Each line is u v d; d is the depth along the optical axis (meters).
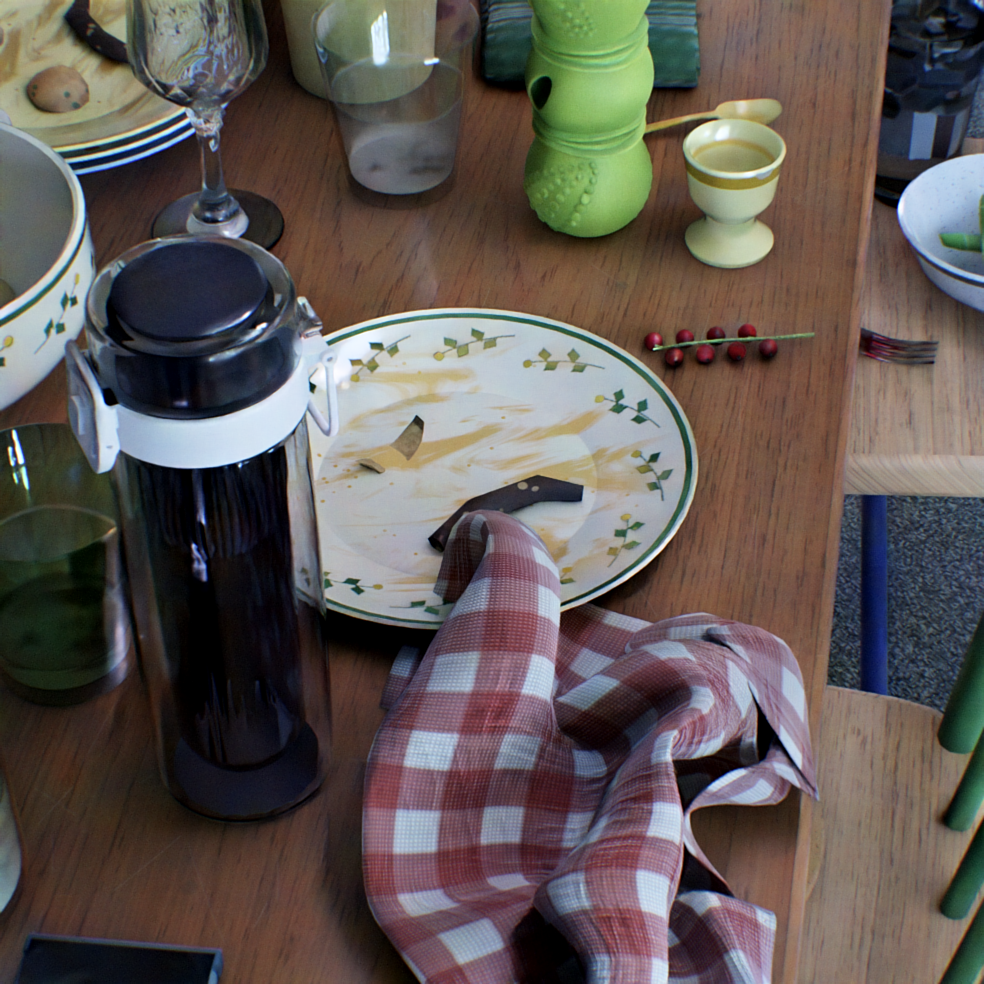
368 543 1.056
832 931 1.278
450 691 0.915
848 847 1.319
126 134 1.240
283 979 0.894
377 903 0.892
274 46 1.363
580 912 0.843
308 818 0.950
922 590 2.107
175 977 0.885
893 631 2.071
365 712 0.991
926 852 1.315
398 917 0.886
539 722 0.919
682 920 0.884
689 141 1.188
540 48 1.162
